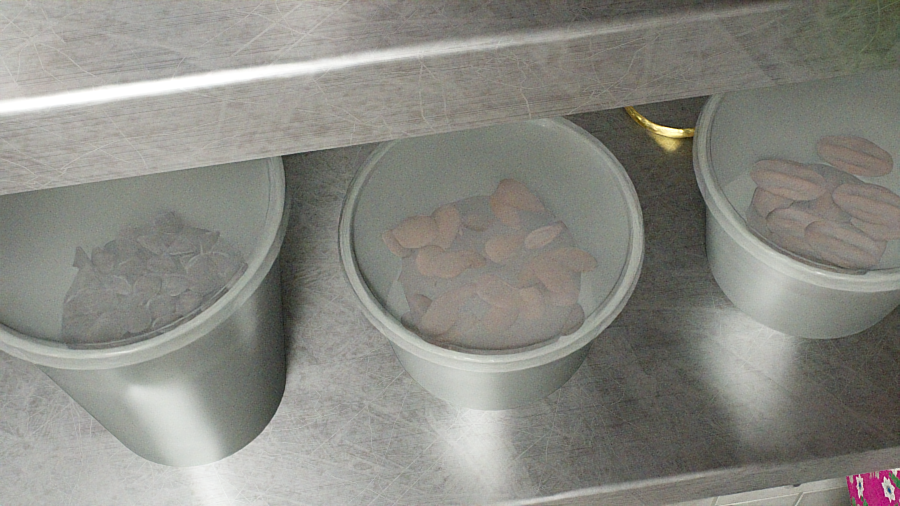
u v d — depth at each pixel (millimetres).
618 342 574
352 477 545
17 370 576
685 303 583
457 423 556
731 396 559
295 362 574
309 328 582
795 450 546
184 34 282
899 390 558
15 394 570
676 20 282
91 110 278
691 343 573
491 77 289
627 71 295
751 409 556
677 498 562
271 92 282
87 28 284
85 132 284
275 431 557
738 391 560
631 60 292
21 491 546
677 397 560
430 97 292
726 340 573
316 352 576
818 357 568
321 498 541
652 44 288
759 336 574
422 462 548
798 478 564
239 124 290
